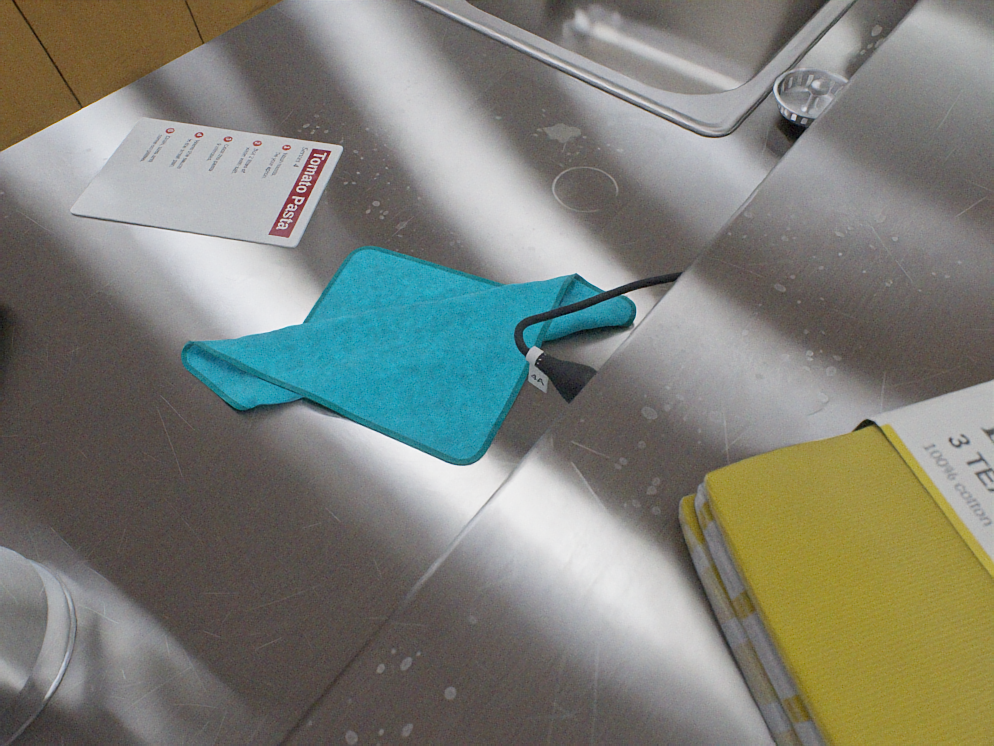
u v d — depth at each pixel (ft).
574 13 3.492
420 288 1.813
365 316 1.718
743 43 3.189
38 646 1.230
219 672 1.300
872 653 0.707
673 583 0.914
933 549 0.780
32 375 1.670
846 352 1.122
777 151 2.124
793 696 0.741
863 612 0.729
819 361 1.112
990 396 0.893
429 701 0.836
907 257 1.236
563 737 0.815
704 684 0.847
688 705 0.834
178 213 1.967
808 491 0.805
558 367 1.365
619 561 0.930
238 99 2.270
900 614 0.729
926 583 0.754
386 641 0.874
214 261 1.876
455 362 1.653
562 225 1.952
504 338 1.701
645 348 1.128
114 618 1.355
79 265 1.866
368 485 1.508
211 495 1.496
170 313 1.775
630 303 1.753
